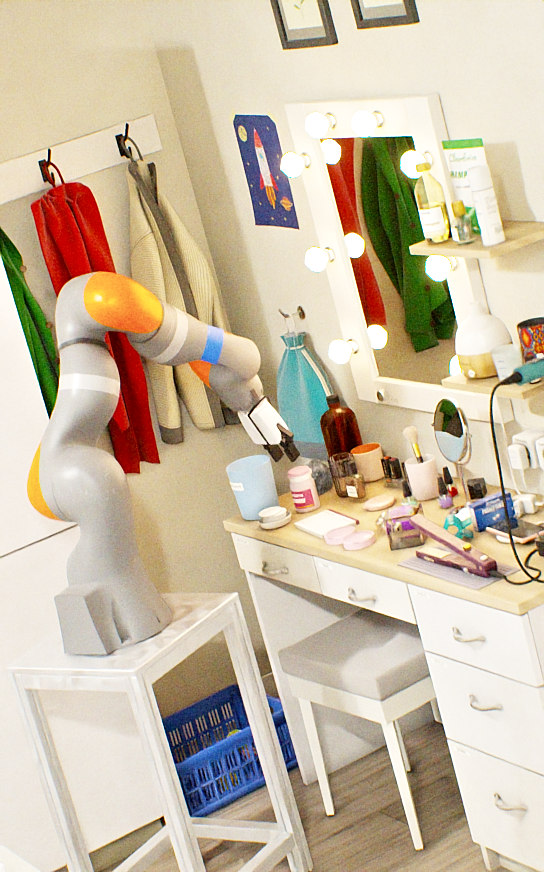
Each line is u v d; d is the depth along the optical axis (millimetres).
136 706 4615
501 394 4575
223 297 5940
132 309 4745
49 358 5563
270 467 5298
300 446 5637
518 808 4610
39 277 5654
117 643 4723
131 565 4748
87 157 5668
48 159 5555
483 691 4583
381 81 4902
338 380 5564
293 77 5217
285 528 5188
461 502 5039
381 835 5194
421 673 5007
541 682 4394
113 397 4749
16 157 5581
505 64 4490
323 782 5335
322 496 5357
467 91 4637
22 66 5565
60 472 4673
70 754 5257
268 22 5223
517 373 4323
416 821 5050
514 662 4432
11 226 5597
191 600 4915
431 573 4625
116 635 4724
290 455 5169
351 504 5236
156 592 4810
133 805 5365
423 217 4610
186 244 5708
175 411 5795
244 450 6036
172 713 6007
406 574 4677
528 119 4491
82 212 5603
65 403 4728
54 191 5537
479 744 4680
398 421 5381
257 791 5612
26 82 5576
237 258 5790
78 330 4791
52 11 5592
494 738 4615
